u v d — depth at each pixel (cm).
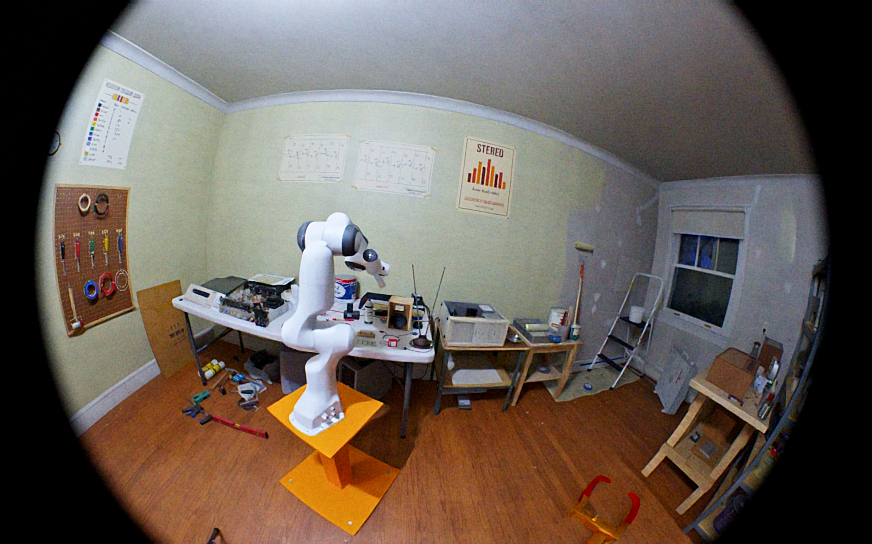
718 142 63.6
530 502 69.1
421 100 153.9
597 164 177.5
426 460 102.0
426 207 169.1
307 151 152.9
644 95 76.7
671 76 49.6
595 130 142.2
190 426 62.3
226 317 92.4
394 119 156.6
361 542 44.0
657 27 28.9
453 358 175.6
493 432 128.2
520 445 114.4
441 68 113.9
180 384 86.2
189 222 125.8
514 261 181.9
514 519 59.8
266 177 151.8
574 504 60.4
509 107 148.6
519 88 120.9
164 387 72.9
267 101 138.3
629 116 104.2
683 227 153.8
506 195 173.4
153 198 80.4
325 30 74.6
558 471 87.5
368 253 101.0
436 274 177.0
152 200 79.8
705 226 123.2
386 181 163.3
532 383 189.8
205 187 138.5
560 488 74.3
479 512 66.6
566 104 122.7
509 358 185.9
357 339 106.9
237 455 65.1
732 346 75.5
